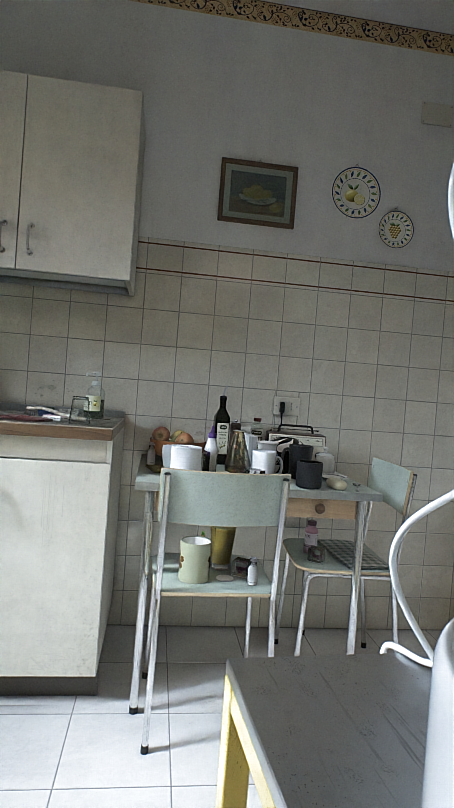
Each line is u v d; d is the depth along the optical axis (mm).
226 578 1627
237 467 1728
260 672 520
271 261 2260
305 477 1652
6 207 1797
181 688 1790
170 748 1490
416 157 2337
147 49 2170
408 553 2386
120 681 1805
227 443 2069
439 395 2381
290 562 2314
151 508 1614
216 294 2233
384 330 2337
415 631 543
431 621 2411
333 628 2353
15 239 1804
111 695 1720
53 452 1620
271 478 1496
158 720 1609
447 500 470
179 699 1726
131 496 2213
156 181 2192
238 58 2220
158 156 2190
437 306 2366
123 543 2215
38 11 2109
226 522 1485
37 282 2105
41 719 1572
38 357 2146
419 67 2326
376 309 2329
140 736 1530
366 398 2336
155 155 2188
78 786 1324
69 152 1818
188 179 2209
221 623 2282
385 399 2348
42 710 1615
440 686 76
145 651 1826
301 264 2278
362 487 1774
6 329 2126
